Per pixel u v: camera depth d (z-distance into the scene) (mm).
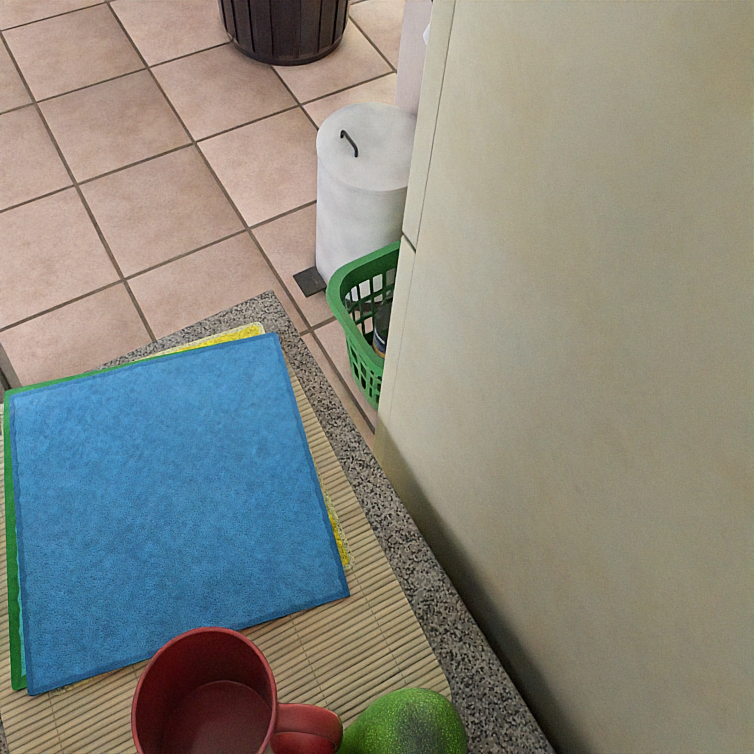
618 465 380
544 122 336
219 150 2120
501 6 333
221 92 2247
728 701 372
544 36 317
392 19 2501
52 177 2017
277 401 637
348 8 2342
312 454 618
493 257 410
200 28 2396
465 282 445
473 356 469
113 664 519
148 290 1849
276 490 595
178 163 2081
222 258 1919
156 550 563
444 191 429
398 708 451
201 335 679
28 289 1823
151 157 2087
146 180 2039
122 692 518
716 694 378
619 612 430
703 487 332
